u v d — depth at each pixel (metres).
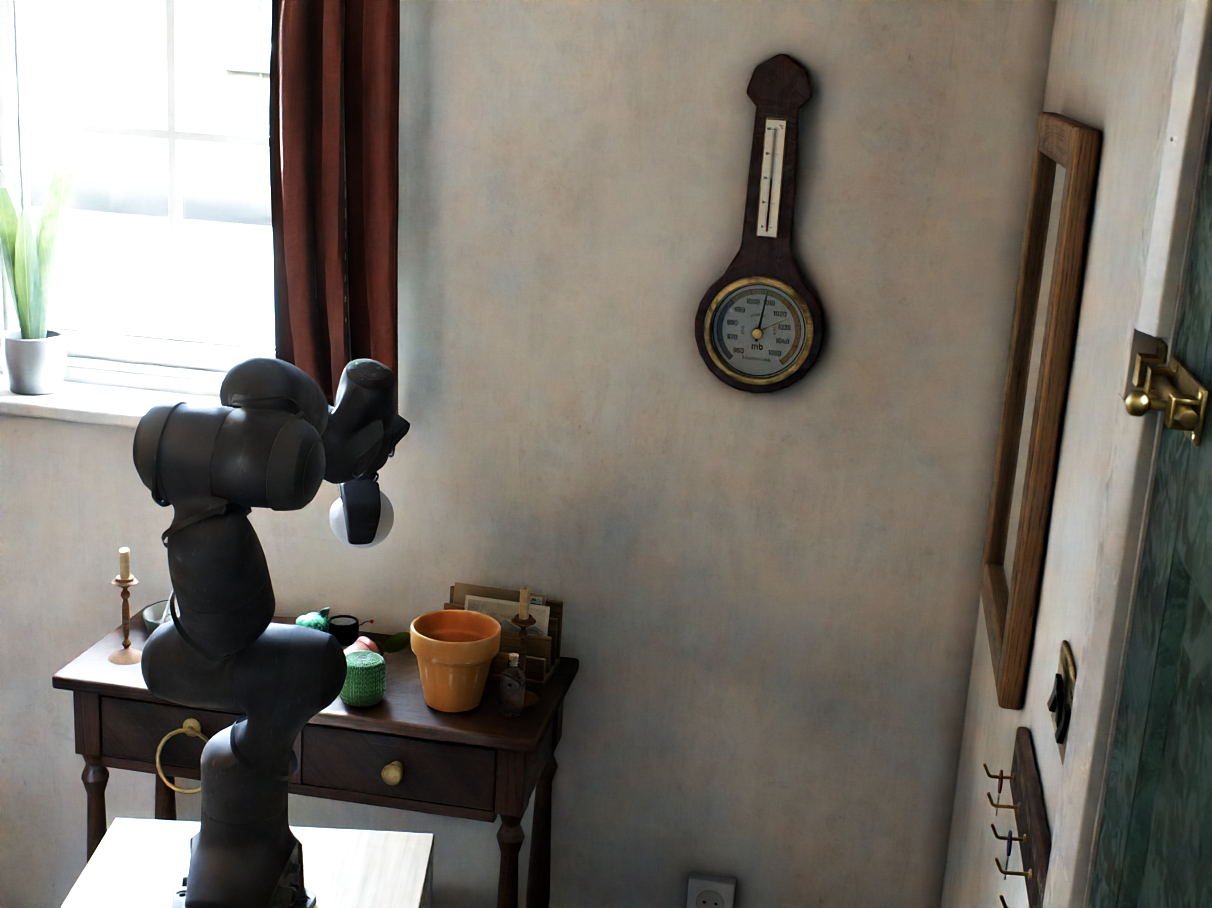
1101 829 1.262
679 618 2.642
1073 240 1.678
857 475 2.527
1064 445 1.706
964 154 2.374
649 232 2.488
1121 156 1.511
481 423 2.618
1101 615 1.249
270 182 2.513
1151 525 1.185
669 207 2.473
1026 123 2.347
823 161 2.413
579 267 2.522
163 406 1.745
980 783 2.223
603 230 2.500
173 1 2.707
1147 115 1.385
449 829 2.821
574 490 2.618
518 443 2.615
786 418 2.524
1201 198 1.126
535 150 2.488
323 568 2.736
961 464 2.492
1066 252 1.682
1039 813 1.547
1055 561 1.682
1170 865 1.029
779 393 2.516
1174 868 1.017
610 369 2.555
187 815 2.912
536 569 2.666
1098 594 1.254
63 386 2.852
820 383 2.500
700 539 2.601
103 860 2.100
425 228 2.551
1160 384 1.130
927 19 2.335
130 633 2.637
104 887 2.037
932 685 2.593
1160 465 1.175
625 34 2.418
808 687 2.632
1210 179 1.102
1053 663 1.617
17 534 2.827
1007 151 2.362
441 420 2.629
